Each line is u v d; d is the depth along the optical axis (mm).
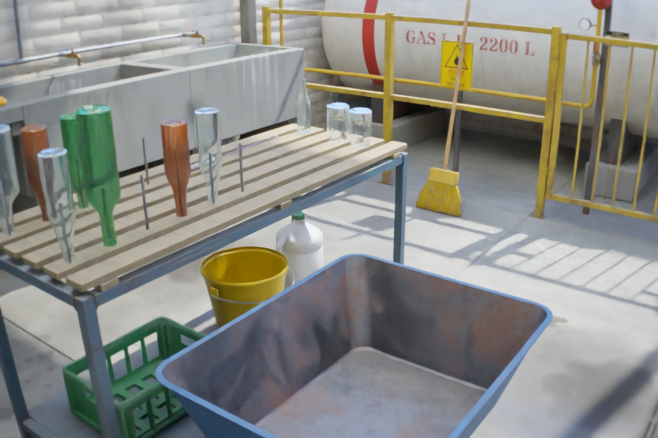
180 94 3318
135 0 3639
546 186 3617
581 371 2301
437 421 1546
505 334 1628
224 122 3624
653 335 2511
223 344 1475
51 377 2249
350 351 1822
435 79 4390
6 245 1408
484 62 4082
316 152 2072
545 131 3490
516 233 3471
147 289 2879
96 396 1350
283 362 1619
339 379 1707
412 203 3881
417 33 4267
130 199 1716
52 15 3236
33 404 2101
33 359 2349
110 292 1306
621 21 3549
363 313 1843
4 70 3090
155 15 3783
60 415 1720
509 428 2024
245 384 1517
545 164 3550
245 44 4255
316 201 1825
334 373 1731
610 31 3319
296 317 1666
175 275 3009
